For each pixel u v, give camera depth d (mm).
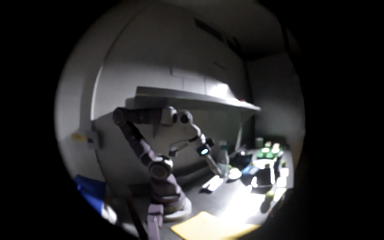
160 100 300
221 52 952
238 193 277
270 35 783
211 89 738
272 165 385
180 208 187
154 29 479
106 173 263
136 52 419
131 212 151
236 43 1451
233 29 1187
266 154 551
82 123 221
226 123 817
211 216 163
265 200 113
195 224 124
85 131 212
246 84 1275
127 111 231
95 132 253
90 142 222
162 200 181
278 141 791
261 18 434
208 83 726
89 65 226
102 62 276
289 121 653
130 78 409
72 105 164
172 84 549
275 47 1089
